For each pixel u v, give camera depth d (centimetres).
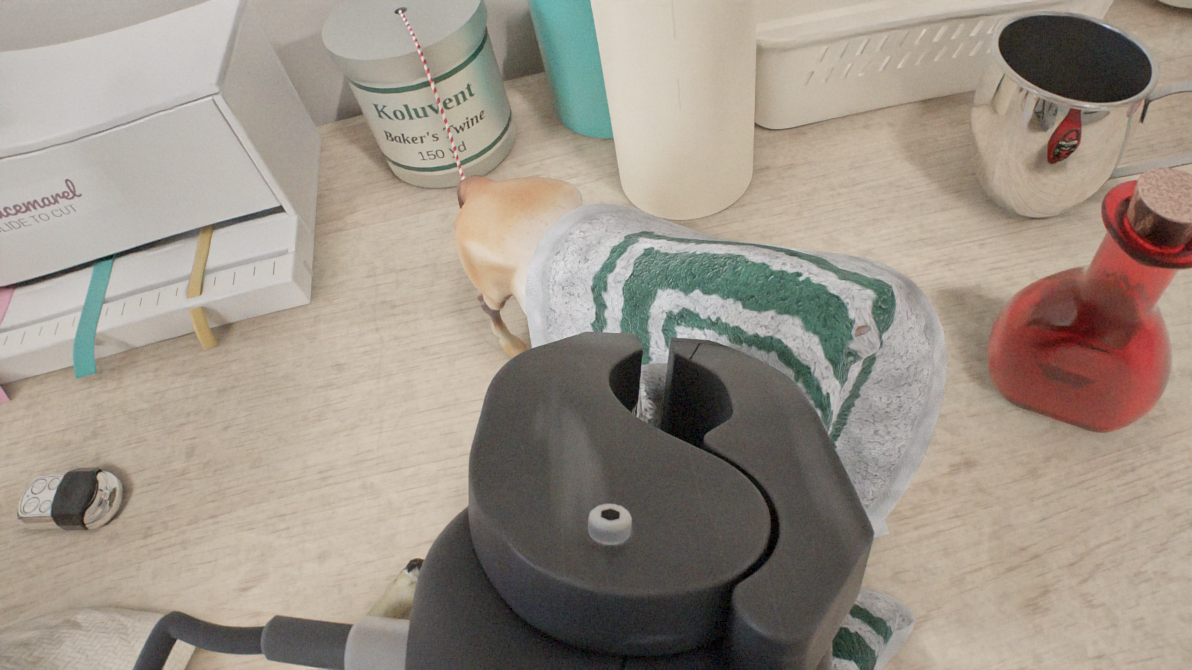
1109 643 28.9
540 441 12.8
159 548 36.9
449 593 10.9
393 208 48.7
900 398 24.3
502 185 30.7
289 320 44.4
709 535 10.7
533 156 49.8
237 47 41.3
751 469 12.5
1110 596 30.0
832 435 26.5
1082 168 36.1
